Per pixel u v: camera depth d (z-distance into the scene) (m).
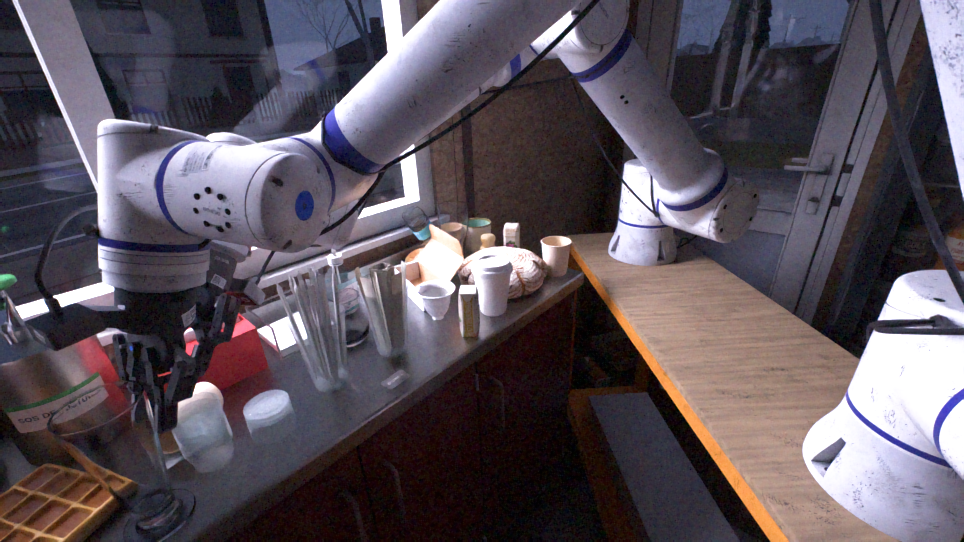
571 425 1.622
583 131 1.849
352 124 0.453
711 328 0.910
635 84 0.769
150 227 0.417
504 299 0.909
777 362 0.794
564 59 0.757
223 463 0.594
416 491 0.846
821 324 1.726
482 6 0.370
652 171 0.945
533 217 1.730
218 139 0.581
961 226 0.989
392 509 0.803
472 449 0.967
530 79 1.484
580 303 2.302
